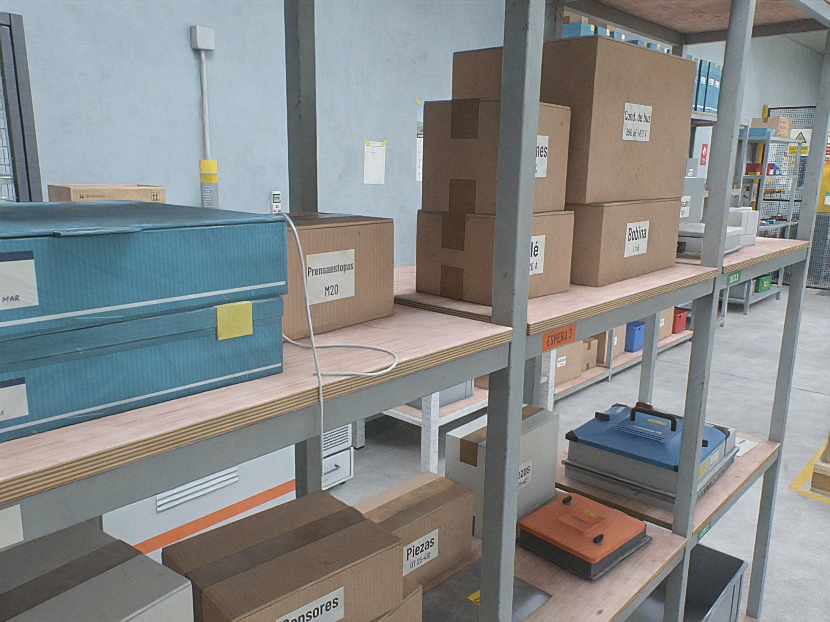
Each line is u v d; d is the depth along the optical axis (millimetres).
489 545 952
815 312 7400
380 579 936
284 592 835
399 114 3607
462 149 988
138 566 746
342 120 3323
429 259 1066
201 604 843
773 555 2767
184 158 2746
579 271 1177
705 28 2023
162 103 2645
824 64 1872
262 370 648
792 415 4322
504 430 904
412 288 1123
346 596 899
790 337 2027
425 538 1330
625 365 5077
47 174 2383
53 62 2344
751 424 4155
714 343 6028
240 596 826
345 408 672
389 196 3647
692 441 1503
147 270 552
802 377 5106
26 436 508
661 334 5681
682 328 6006
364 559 911
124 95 2535
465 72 1256
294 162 1104
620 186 1202
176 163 2725
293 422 624
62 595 697
